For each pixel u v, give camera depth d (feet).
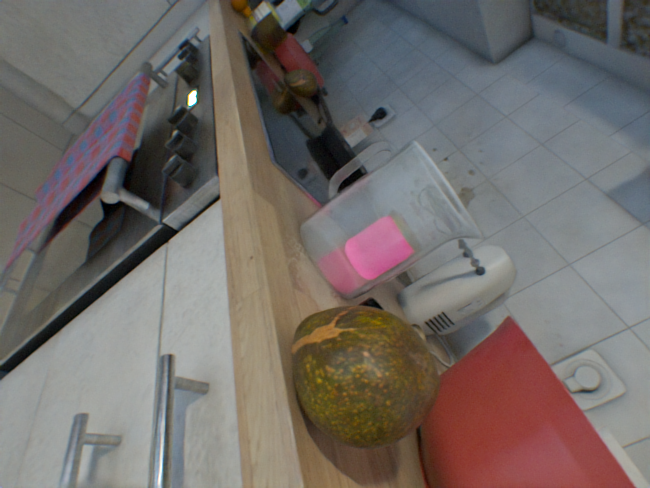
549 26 3.049
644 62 2.362
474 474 0.740
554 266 2.314
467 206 2.908
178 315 1.194
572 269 2.244
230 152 1.273
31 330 1.769
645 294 1.969
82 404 1.283
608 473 0.591
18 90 4.275
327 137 2.964
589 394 1.878
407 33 4.681
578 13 2.651
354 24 5.721
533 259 2.411
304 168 1.790
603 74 2.760
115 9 3.800
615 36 2.452
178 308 1.215
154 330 1.237
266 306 0.778
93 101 4.407
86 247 1.888
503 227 2.644
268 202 1.125
